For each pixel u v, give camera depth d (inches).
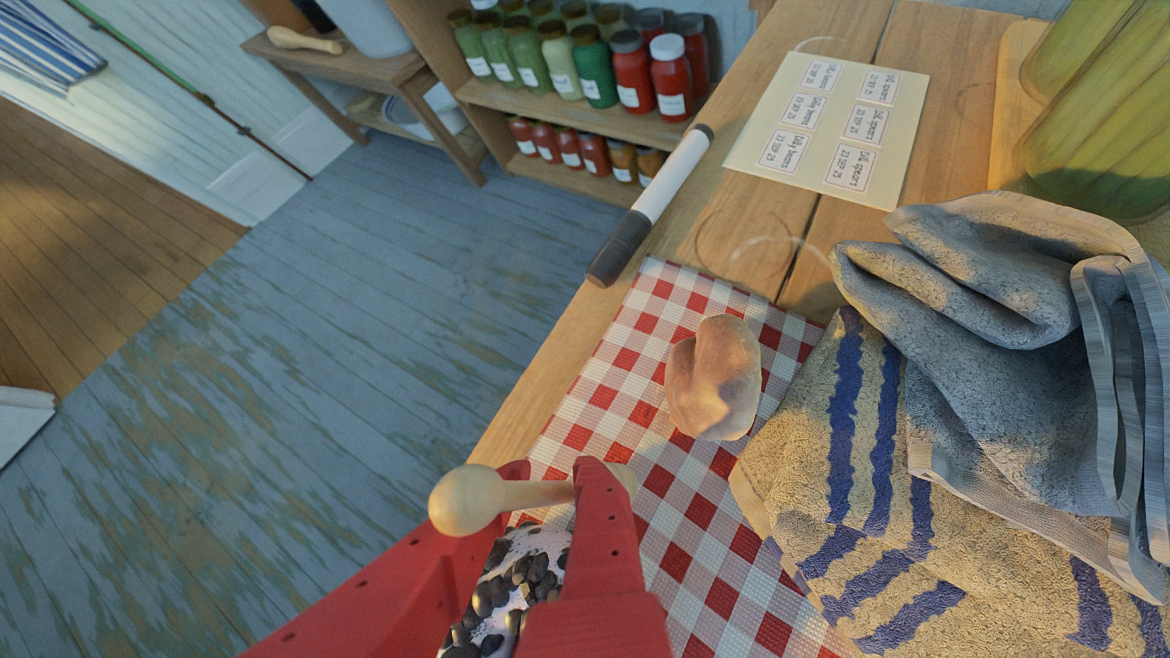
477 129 45.76
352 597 2.19
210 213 57.64
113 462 38.44
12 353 47.78
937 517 4.38
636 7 34.97
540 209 49.88
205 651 29.35
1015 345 4.43
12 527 35.94
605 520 3.00
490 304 43.41
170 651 29.54
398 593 2.24
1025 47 9.97
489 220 49.92
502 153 50.30
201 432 39.17
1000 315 4.74
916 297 5.42
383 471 35.35
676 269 8.14
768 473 5.49
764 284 7.82
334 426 38.04
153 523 34.87
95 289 52.12
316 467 36.13
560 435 6.69
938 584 4.46
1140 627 3.73
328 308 45.64
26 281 54.86
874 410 4.79
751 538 5.67
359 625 2.00
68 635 30.70
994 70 10.45
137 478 37.30
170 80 42.82
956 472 4.24
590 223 47.78
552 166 50.28
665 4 33.52
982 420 4.17
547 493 3.47
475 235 48.88
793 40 12.08
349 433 37.52
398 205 53.38
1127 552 3.26
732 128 10.25
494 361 39.86
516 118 45.81
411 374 40.08
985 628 4.22
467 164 49.84
